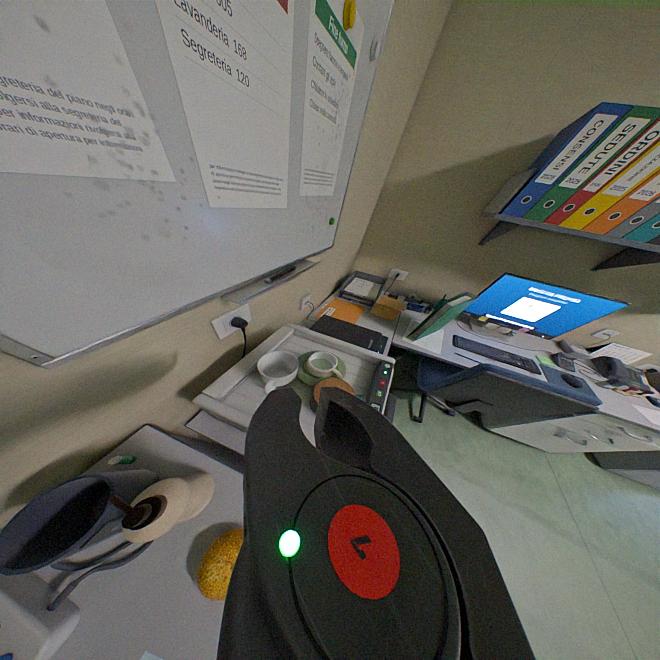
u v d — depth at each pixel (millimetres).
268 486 58
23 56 119
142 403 363
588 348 1204
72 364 234
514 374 708
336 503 55
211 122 219
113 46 143
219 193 270
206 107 208
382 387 463
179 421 504
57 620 205
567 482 1173
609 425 880
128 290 236
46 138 139
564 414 957
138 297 250
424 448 1197
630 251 838
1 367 186
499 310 1046
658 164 541
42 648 187
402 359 1825
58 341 204
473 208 939
